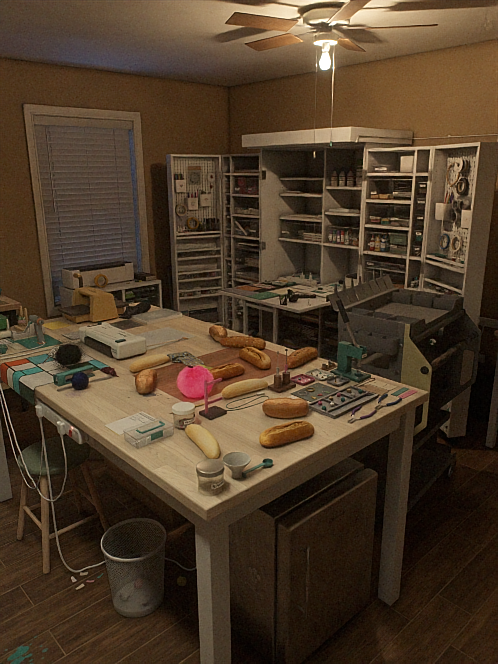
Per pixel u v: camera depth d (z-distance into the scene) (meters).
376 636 1.976
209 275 4.938
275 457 1.463
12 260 4.164
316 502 1.741
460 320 2.763
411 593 2.176
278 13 2.795
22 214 4.144
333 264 4.395
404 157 3.414
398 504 1.977
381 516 2.661
